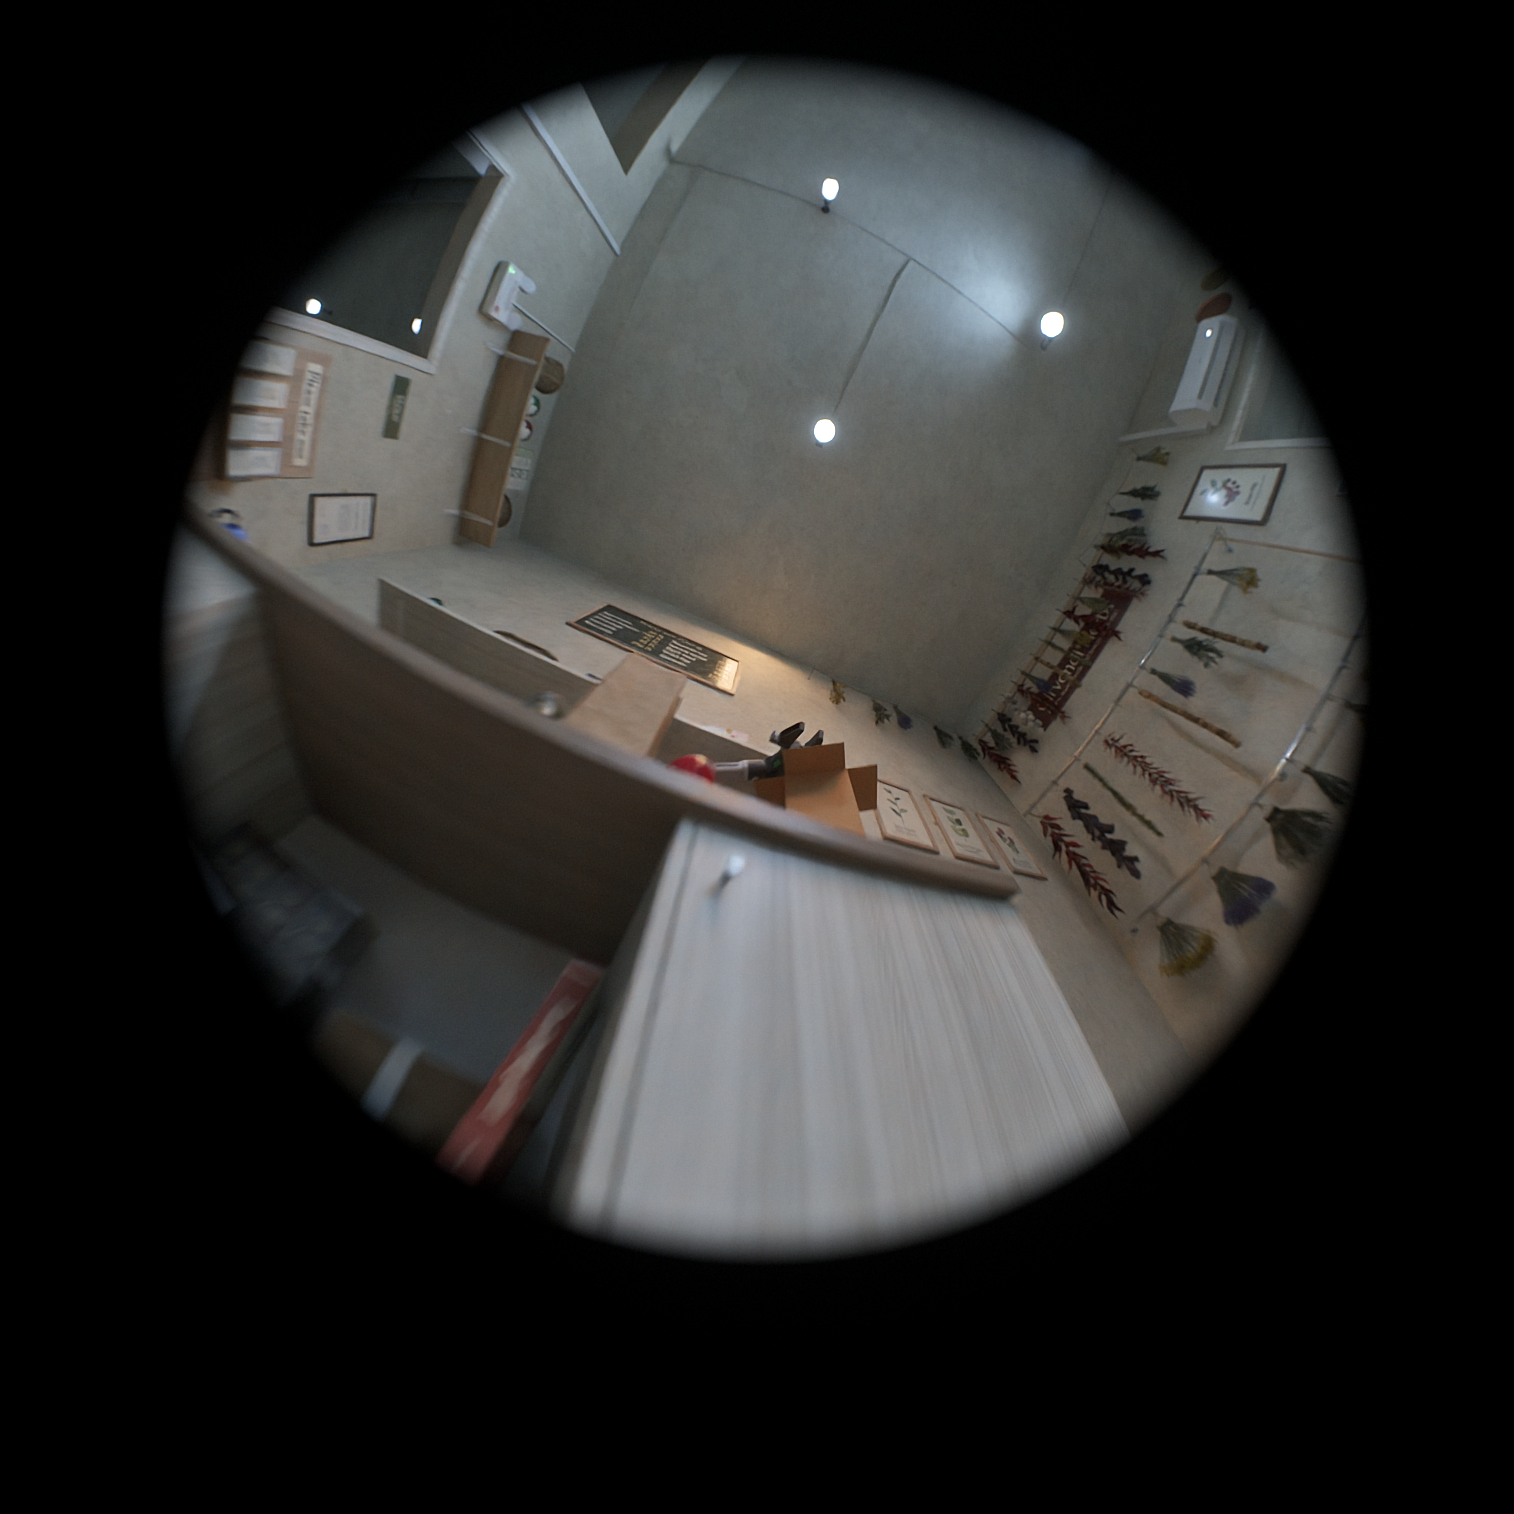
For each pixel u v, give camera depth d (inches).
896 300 72.40
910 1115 6.59
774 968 10.10
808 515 94.79
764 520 95.53
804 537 97.02
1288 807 27.26
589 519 95.58
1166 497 64.24
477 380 56.25
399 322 69.08
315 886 11.50
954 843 55.69
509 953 18.73
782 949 10.85
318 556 40.32
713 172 58.45
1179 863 40.76
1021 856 60.03
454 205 55.20
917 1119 6.49
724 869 13.04
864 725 87.41
